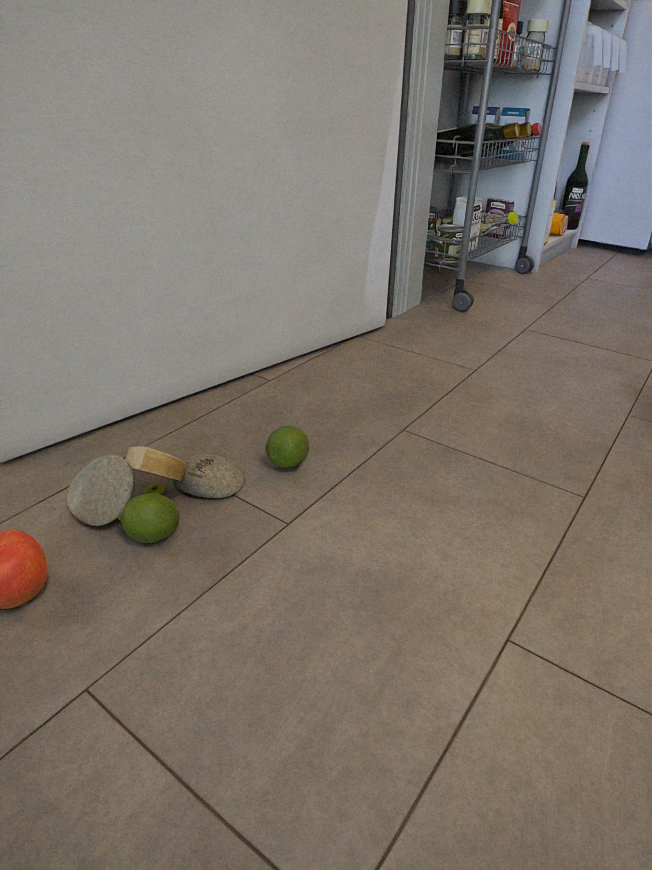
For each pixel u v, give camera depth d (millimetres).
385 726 487
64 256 755
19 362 768
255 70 838
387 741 476
